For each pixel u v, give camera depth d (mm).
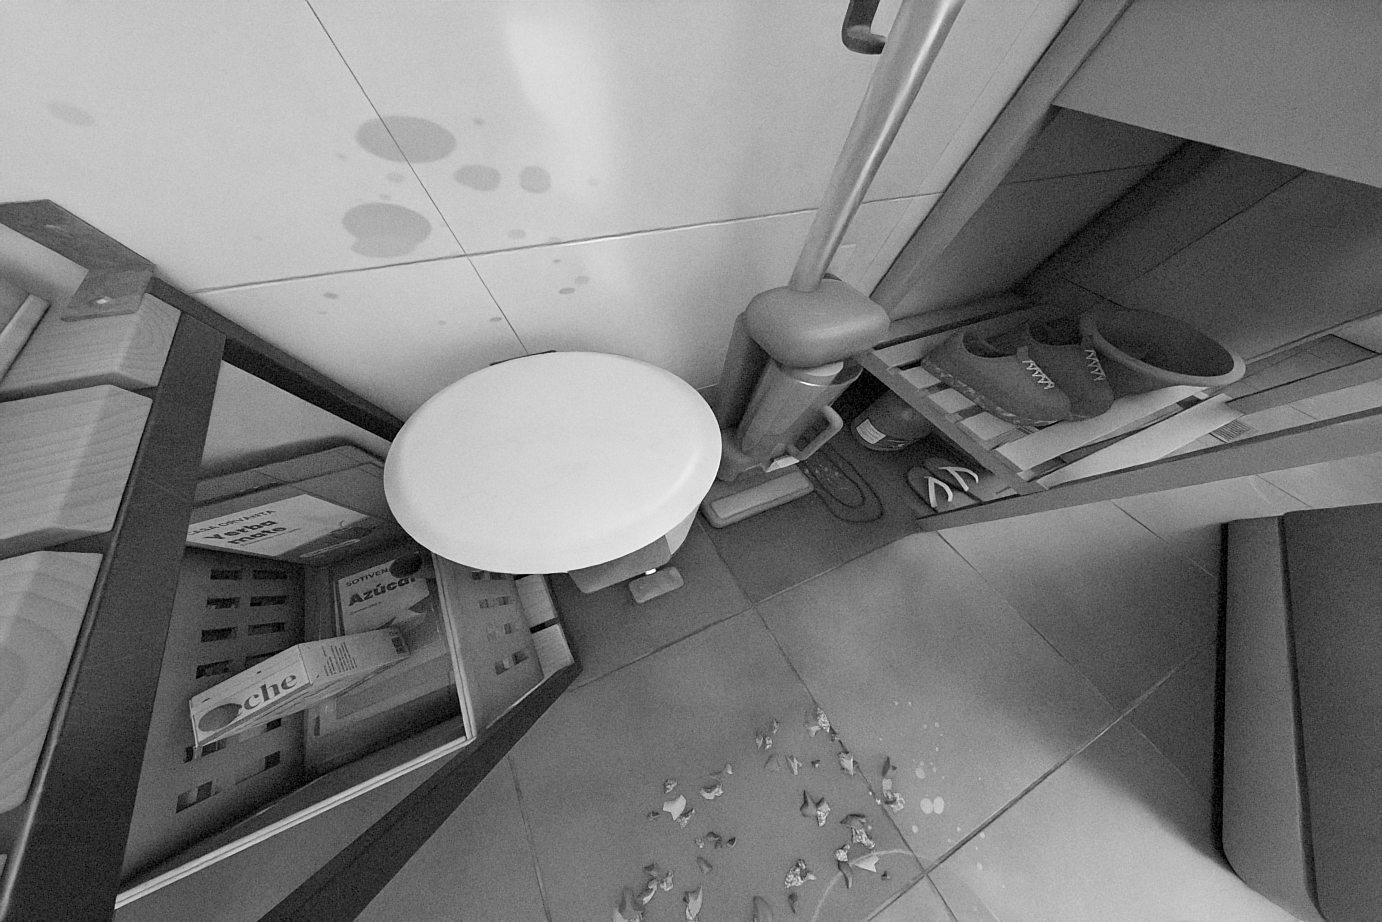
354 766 408
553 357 349
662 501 267
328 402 334
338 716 470
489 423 283
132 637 136
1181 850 487
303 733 468
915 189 415
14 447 148
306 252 252
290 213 230
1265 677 568
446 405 304
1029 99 337
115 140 179
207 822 354
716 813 484
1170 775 533
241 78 177
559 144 249
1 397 168
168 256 226
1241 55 248
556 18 197
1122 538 757
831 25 245
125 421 169
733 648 600
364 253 266
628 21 208
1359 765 452
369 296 295
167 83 170
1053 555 727
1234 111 259
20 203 184
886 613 645
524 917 425
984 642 625
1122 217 615
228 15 160
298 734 462
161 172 194
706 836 471
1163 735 561
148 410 180
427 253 282
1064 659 617
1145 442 552
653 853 460
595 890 439
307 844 449
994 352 560
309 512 467
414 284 300
